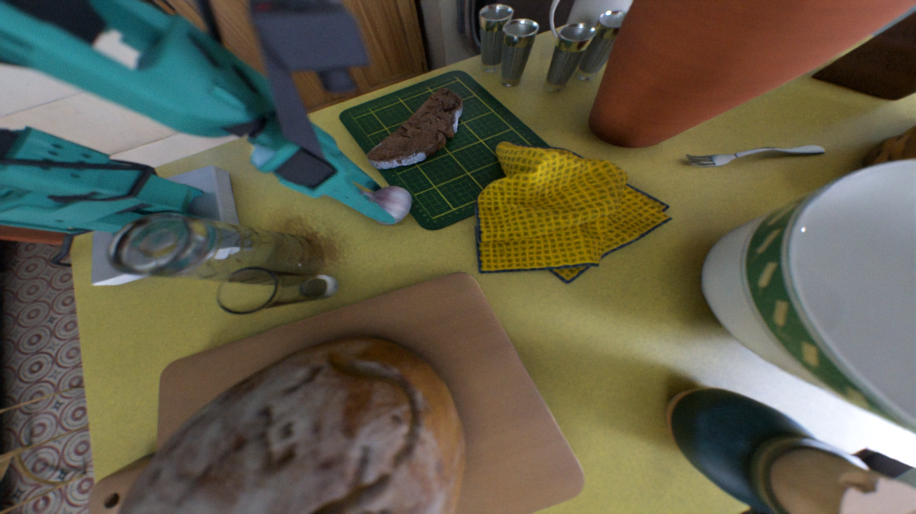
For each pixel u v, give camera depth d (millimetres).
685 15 122
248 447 87
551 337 185
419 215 223
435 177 236
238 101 94
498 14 238
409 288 183
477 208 218
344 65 78
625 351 179
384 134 258
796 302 99
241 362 173
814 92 245
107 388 193
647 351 178
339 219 231
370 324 176
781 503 108
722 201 213
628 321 186
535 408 153
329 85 89
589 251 178
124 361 200
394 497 87
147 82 75
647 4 135
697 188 219
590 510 151
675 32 129
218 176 241
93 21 72
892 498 92
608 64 182
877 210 148
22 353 968
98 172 147
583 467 158
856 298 168
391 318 177
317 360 120
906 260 156
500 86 275
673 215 212
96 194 165
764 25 111
